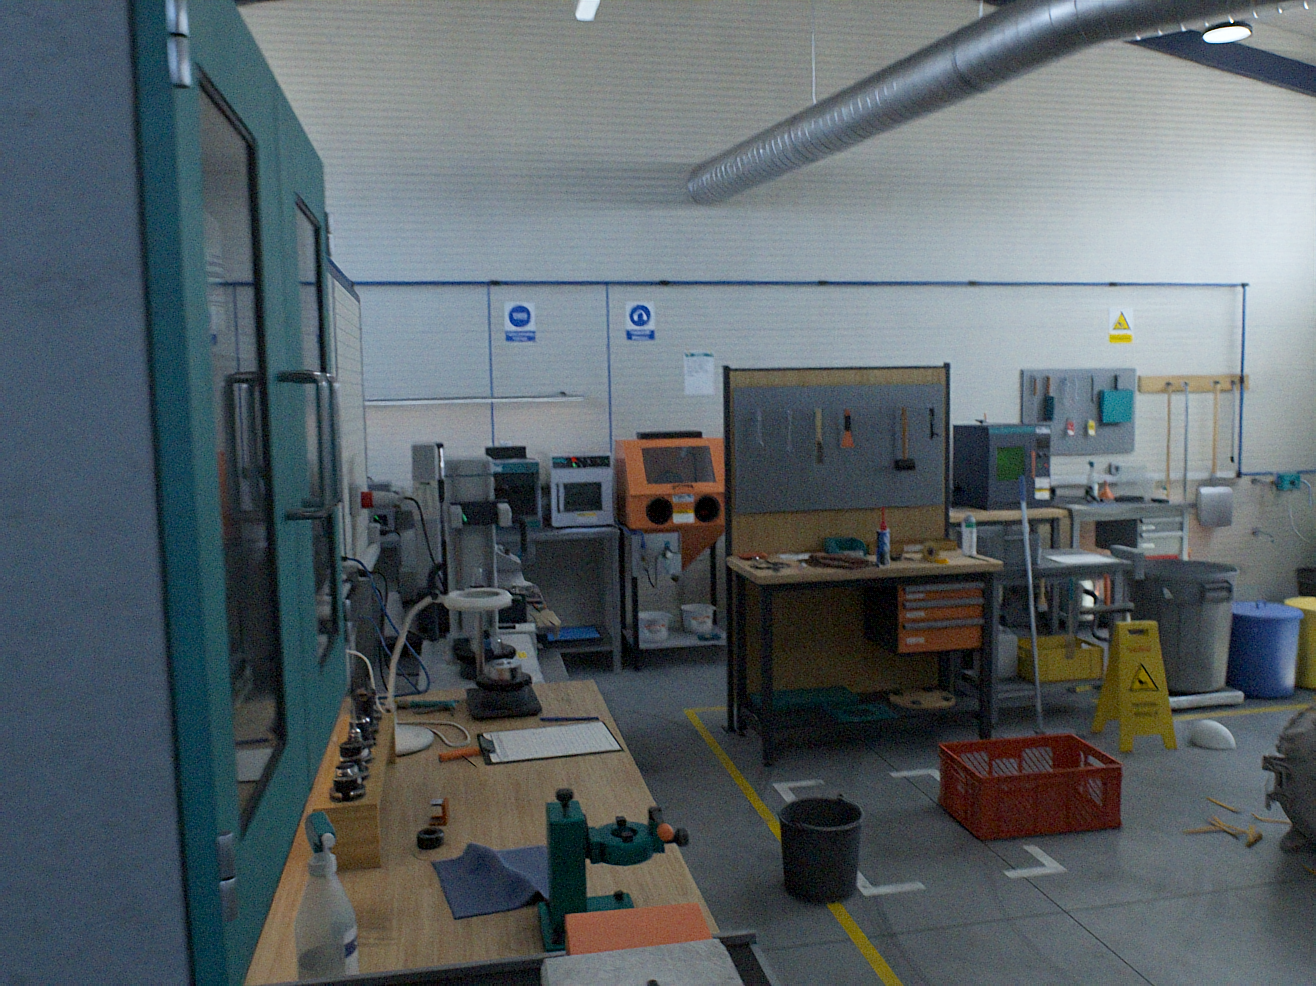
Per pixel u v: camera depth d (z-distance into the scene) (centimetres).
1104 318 773.5
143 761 56.5
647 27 692.5
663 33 694.8
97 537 55.1
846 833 352.8
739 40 704.7
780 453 527.0
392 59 664.3
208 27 62.7
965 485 727.6
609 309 704.1
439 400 672.8
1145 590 560.2
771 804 442.1
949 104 462.3
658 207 704.4
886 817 426.0
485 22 672.9
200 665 56.9
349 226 668.3
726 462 524.0
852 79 721.7
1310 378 811.5
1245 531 812.2
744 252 718.1
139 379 54.8
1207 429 797.9
